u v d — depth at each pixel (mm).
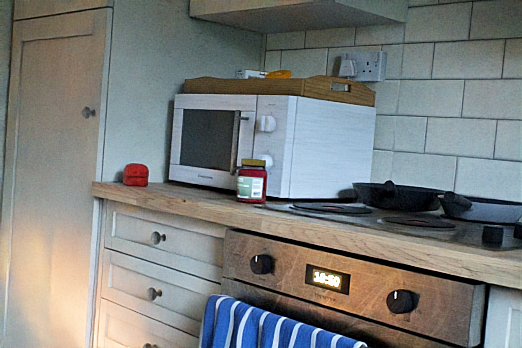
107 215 1944
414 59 1908
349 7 1767
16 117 2326
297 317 1361
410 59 1917
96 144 1955
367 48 2024
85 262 1986
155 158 2086
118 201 1905
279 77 1835
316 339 1241
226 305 1416
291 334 1282
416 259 1170
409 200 1630
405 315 1181
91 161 1972
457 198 1351
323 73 2144
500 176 1723
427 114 1875
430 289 1148
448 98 1830
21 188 2306
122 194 1819
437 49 1857
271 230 1420
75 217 2047
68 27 2082
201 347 1482
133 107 2015
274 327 1315
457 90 1812
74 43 2070
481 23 1766
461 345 1105
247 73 2018
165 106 2092
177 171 2003
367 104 1905
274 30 2233
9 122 2363
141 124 2040
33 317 2228
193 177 1949
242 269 1478
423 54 1887
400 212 1661
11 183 2344
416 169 1897
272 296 1411
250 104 1786
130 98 2005
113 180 1993
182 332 1690
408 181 1915
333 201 1903
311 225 1342
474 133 1775
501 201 1645
